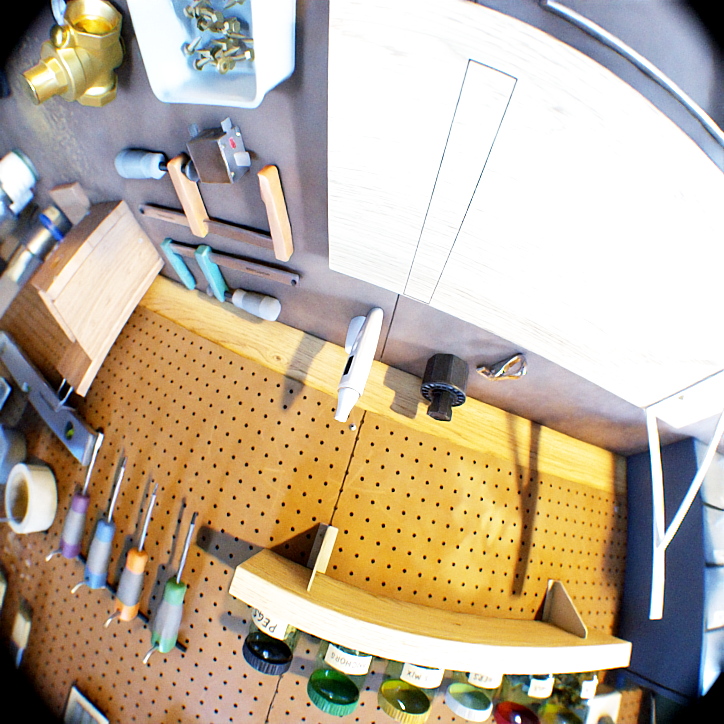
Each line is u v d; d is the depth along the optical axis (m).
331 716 0.222
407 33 0.100
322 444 0.393
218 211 0.291
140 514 0.303
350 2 0.092
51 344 0.385
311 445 0.391
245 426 0.390
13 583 0.182
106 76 0.127
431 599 0.310
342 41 0.111
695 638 0.144
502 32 0.084
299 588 0.234
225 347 0.444
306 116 0.174
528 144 0.126
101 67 0.114
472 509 0.371
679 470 0.283
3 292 0.449
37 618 0.176
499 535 0.354
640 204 0.113
